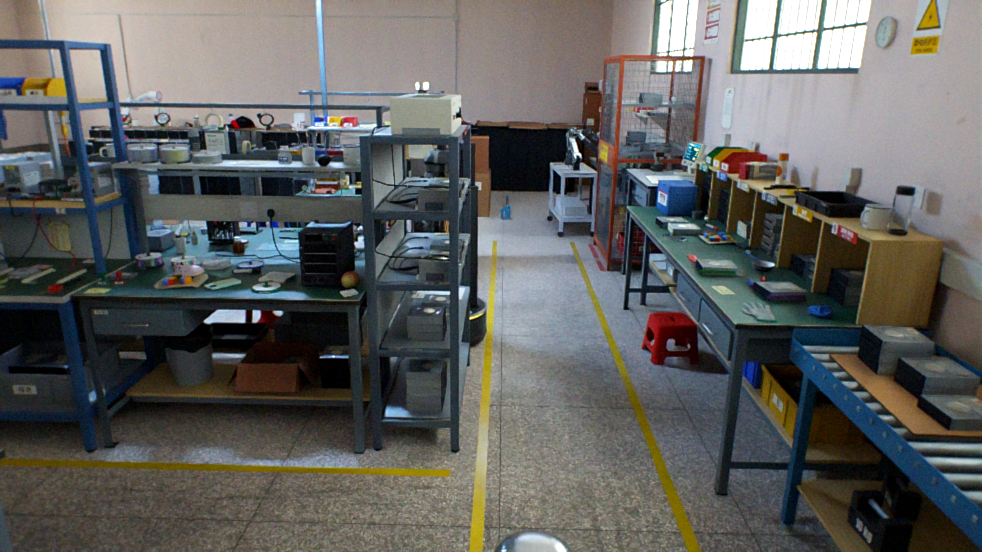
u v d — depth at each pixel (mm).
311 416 3419
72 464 2977
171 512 2662
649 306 5113
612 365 4062
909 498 2309
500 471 2963
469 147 3641
